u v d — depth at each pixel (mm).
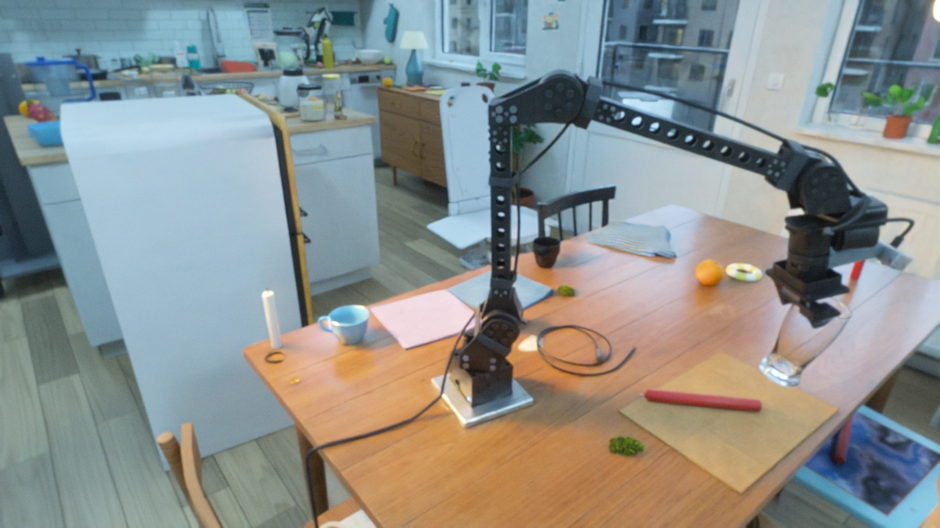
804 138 2573
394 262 3381
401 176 5038
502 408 1017
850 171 2467
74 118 1552
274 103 3058
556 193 3871
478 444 955
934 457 1353
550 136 3773
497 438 969
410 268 3309
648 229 1845
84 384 2281
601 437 975
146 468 1881
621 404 1056
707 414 1028
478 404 1021
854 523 1727
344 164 2769
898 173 2337
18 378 2312
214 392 1855
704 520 823
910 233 2270
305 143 2606
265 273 1797
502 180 868
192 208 1607
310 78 4509
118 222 1520
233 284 1754
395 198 4476
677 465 919
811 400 1071
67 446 1969
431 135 4045
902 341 1273
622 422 1011
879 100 2317
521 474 896
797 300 883
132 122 1520
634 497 858
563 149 3715
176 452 884
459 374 1036
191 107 1741
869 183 2425
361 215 2931
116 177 1479
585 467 912
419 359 1178
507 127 835
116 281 1571
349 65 4874
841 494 1246
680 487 878
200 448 1904
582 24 3341
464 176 3232
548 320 1331
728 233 1858
